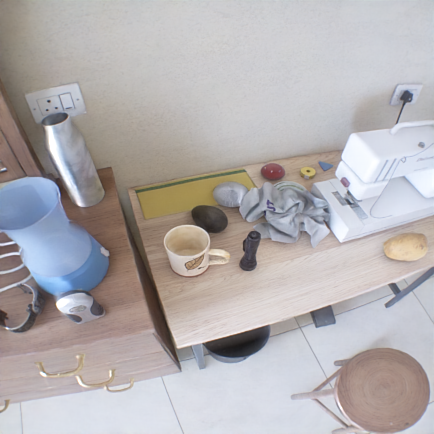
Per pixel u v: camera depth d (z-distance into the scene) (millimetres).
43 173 651
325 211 809
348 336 1342
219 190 842
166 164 868
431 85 882
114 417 1083
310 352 1296
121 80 620
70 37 502
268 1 549
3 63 494
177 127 774
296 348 1309
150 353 749
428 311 1411
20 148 565
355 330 1360
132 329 537
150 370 957
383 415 747
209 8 535
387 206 780
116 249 645
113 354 673
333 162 986
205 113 763
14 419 1037
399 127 633
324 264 747
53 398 1110
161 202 857
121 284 594
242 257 735
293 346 1315
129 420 1080
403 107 906
